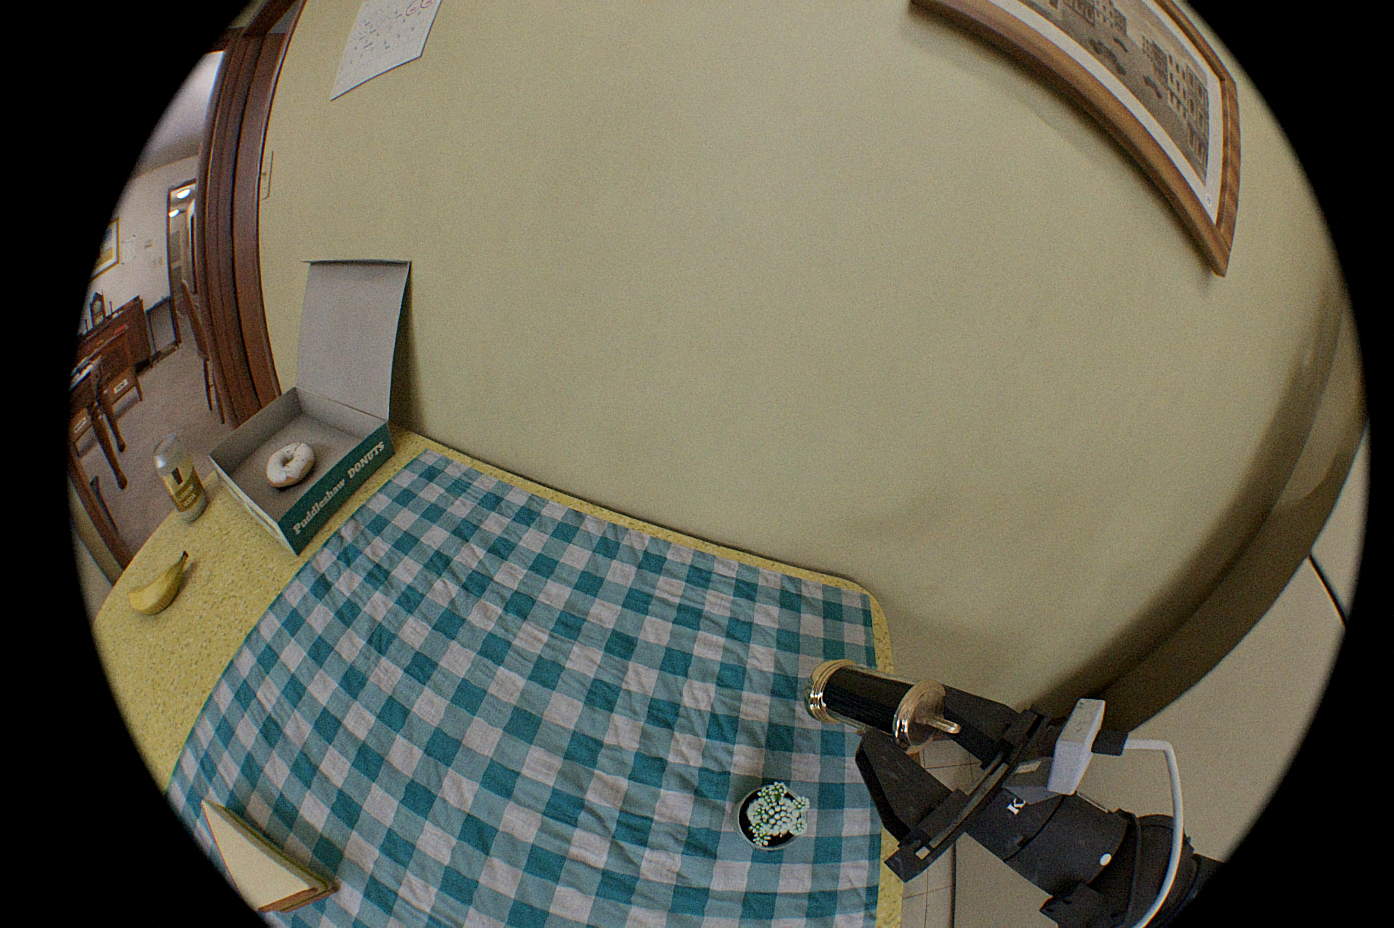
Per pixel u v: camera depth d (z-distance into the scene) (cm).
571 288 33.9
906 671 63.3
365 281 32.9
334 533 27.9
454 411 45.0
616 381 38.9
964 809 10.8
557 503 44.4
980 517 40.6
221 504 19.0
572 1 15.6
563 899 11.5
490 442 46.8
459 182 27.8
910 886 45.3
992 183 21.6
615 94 22.6
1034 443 33.9
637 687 29.0
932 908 36.7
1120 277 21.1
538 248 31.8
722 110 23.0
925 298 29.1
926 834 9.9
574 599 34.6
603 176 27.4
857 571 48.6
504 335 37.7
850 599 43.7
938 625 53.6
